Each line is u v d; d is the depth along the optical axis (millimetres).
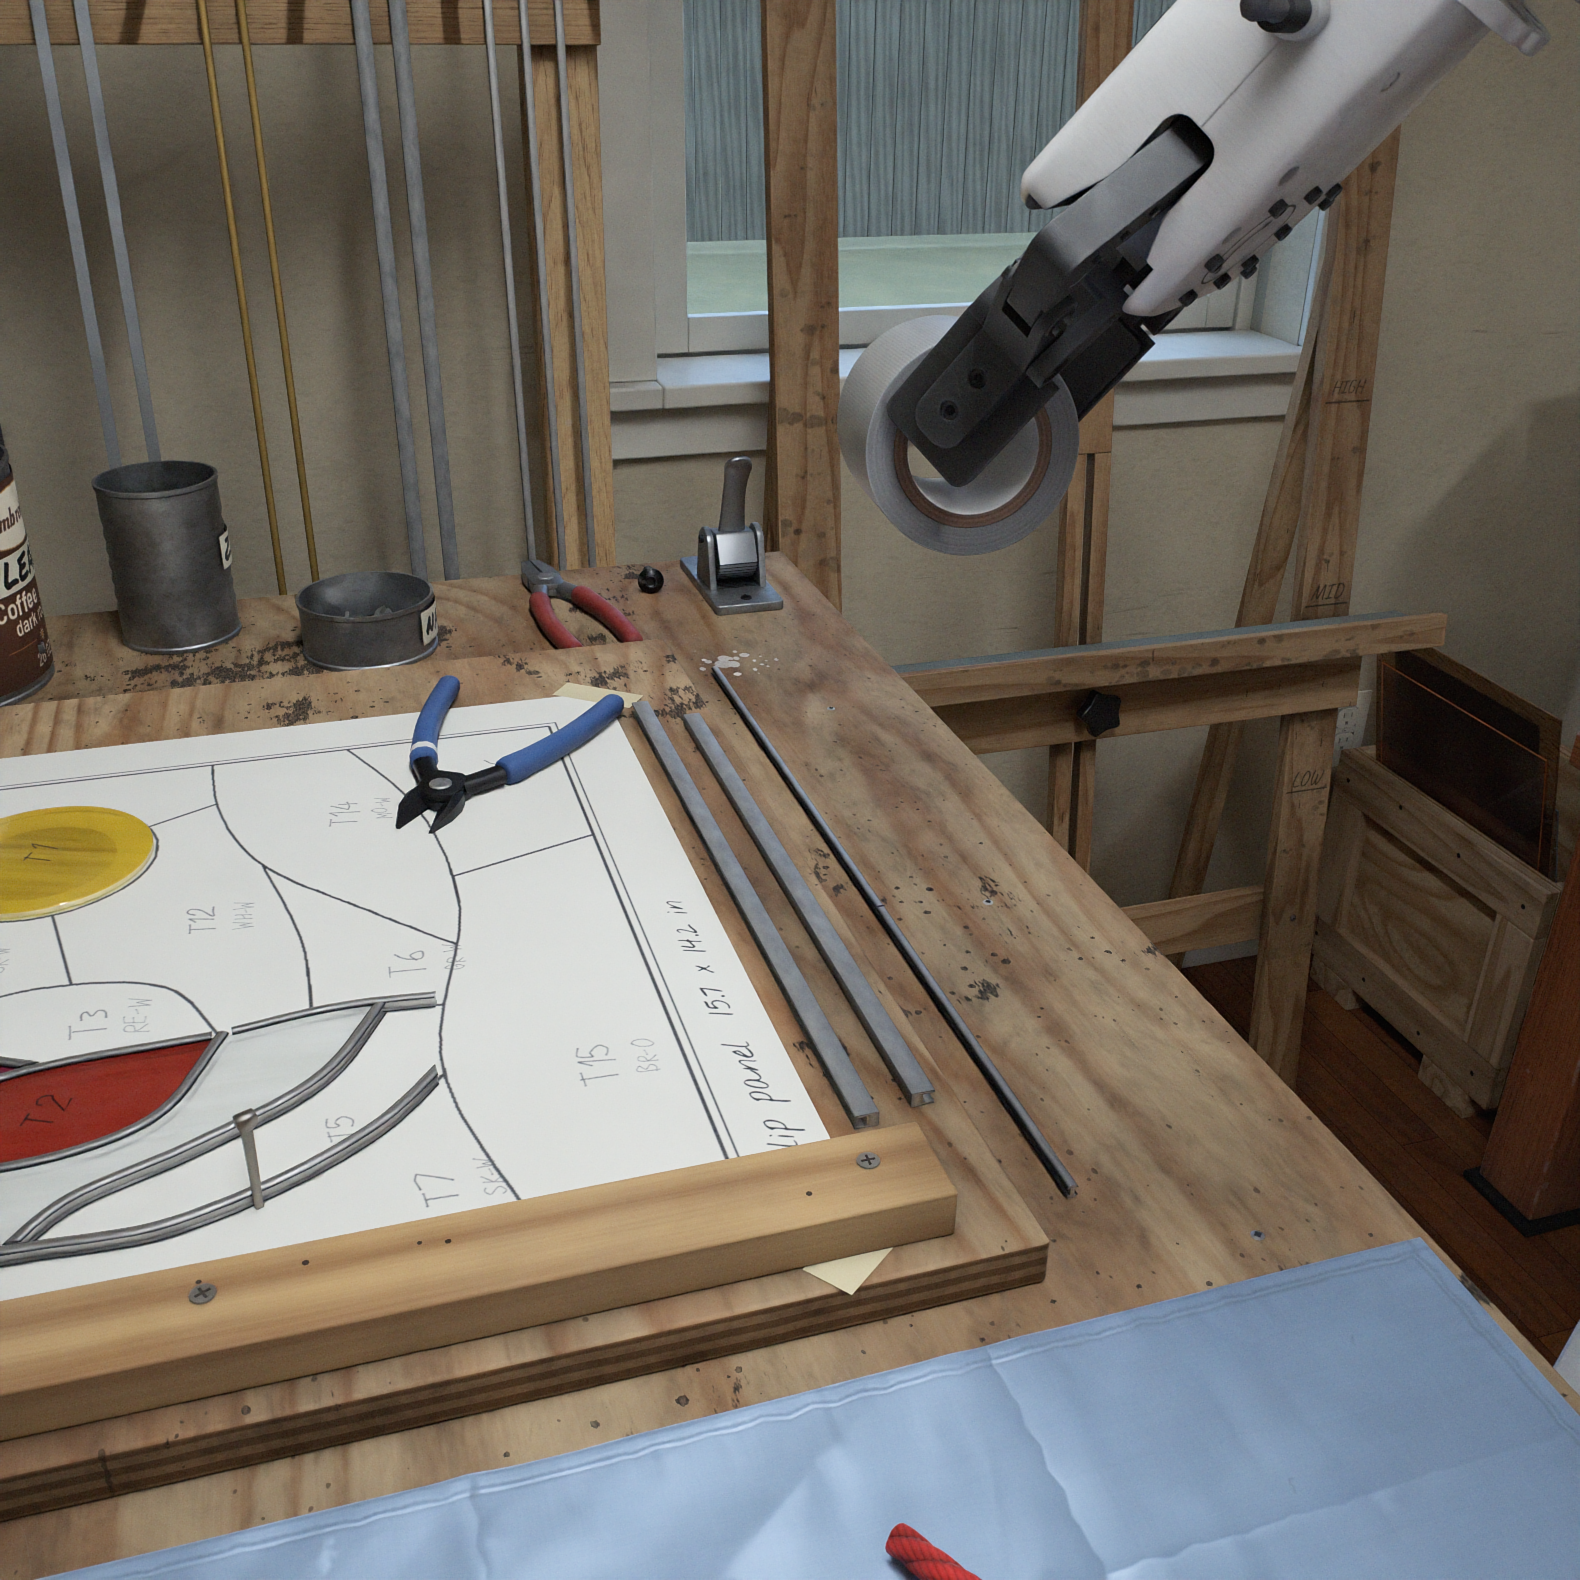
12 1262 493
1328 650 1617
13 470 1487
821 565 1497
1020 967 689
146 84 1376
